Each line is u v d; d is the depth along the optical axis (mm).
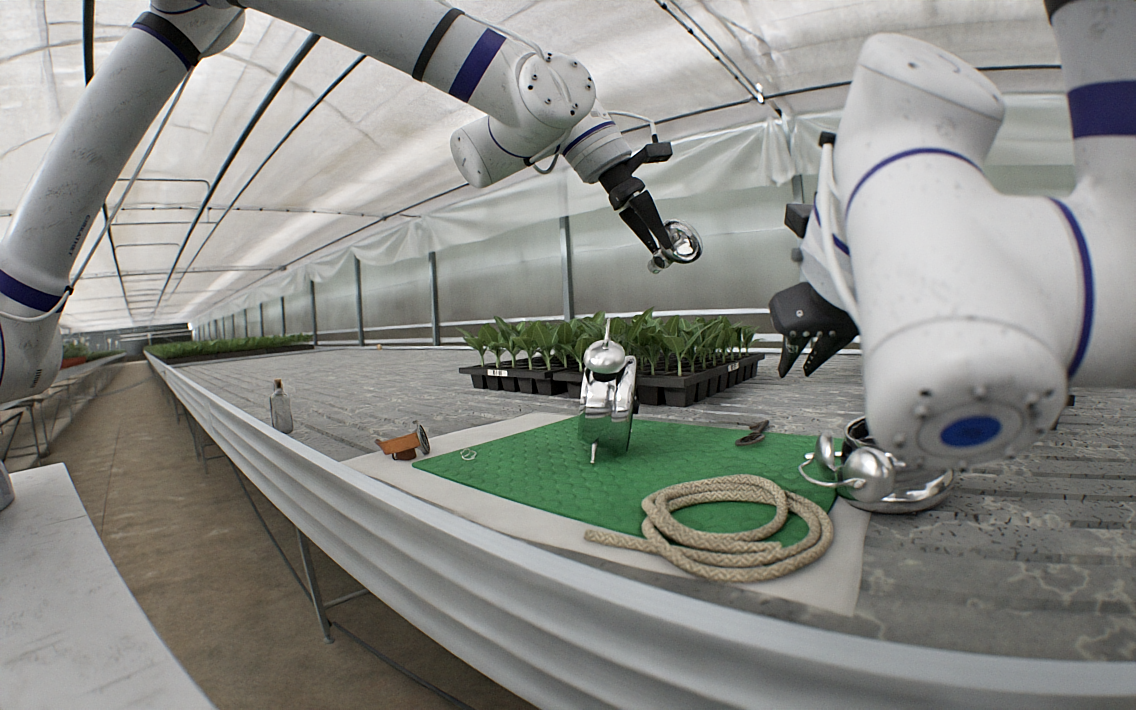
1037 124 2174
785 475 466
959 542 266
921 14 1771
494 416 913
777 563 283
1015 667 114
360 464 606
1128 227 103
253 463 791
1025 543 231
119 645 174
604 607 248
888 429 171
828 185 265
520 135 561
